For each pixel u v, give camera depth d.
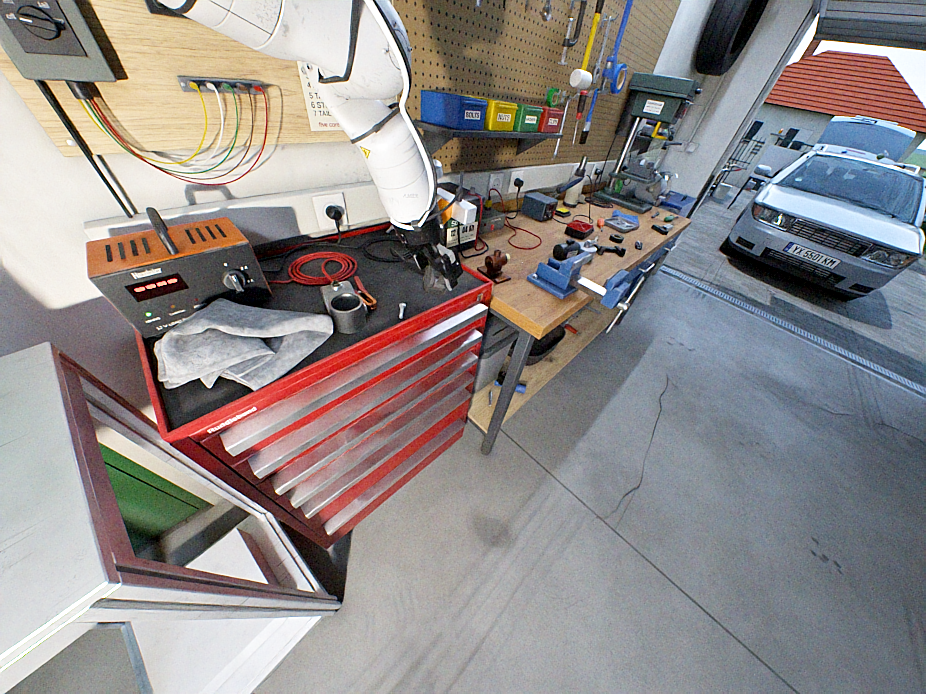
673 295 2.870
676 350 2.204
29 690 0.698
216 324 0.425
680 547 1.190
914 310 3.599
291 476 0.546
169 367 0.395
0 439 0.299
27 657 0.209
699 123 2.314
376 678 0.824
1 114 0.364
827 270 3.000
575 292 0.876
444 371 0.790
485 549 1.112
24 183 0.409
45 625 0.208
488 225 1.100
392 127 0.289
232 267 0.493
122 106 0.428
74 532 0.252
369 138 0.290
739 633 0.992
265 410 0.441
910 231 2.780
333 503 0.788
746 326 2.624
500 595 1.011
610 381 1.869
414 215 0.371
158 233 0.411
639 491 1.354
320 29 0.185
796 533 1.281
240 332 0.446
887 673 0.937
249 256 0.503
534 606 0.998
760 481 1.462
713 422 1.721
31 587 0.221
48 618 0.210
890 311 3.439
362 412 0.581
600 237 1.260
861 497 1.454
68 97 0.388
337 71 0.211
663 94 1.353
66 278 0.498
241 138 0.556
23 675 0.213
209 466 0.422
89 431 0.358
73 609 0.219
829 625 1.030
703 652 0.946
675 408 1.767
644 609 1.022
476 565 1.070
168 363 0.393
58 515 0.259
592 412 1.668
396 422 0.763
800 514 1.351
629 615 1.005
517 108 0.801
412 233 0.398
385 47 0.218
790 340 2.552
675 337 2.331
